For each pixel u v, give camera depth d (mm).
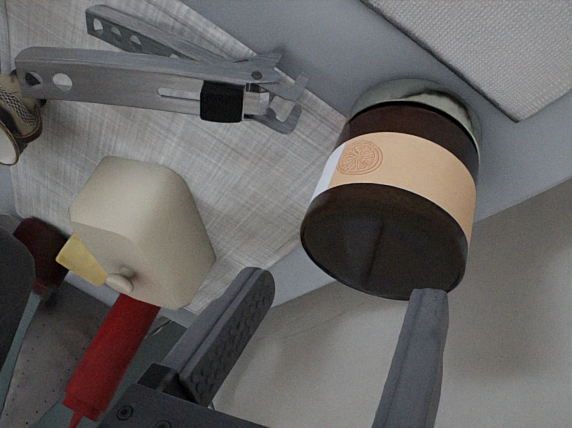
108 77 184
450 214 162
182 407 101
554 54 168
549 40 165
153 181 322
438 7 174
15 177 437
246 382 589
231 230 374
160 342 849
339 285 521
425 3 174
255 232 364
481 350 289
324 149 261
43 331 583
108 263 357
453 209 165
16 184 450
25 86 184
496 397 256
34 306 747
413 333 118
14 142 271
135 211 306
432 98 192
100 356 472
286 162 281
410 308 127
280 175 294
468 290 334
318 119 244
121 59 184
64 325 603
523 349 260
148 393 107
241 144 282
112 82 186
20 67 177
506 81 188
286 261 391
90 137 332
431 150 174
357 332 431
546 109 196
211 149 296
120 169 331
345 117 240
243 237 377
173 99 193
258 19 210
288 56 221
